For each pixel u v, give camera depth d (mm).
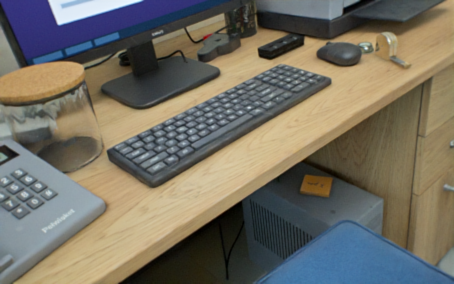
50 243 543
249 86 858
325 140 726
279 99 801
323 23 1085
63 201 590
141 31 885
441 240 1325
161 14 904
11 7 731
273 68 921
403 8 1090
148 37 899
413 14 1039
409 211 1158
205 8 970
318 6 1076
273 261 1361
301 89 831
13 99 631
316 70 947
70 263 530
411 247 1205
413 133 1047
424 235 1222
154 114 856
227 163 673
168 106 880
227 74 991
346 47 941
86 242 558
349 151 1224
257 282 835
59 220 566
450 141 1135
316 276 818
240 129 734
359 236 899
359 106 781
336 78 898
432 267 824
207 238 1608
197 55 1073
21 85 664
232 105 798
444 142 1112
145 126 816
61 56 798
